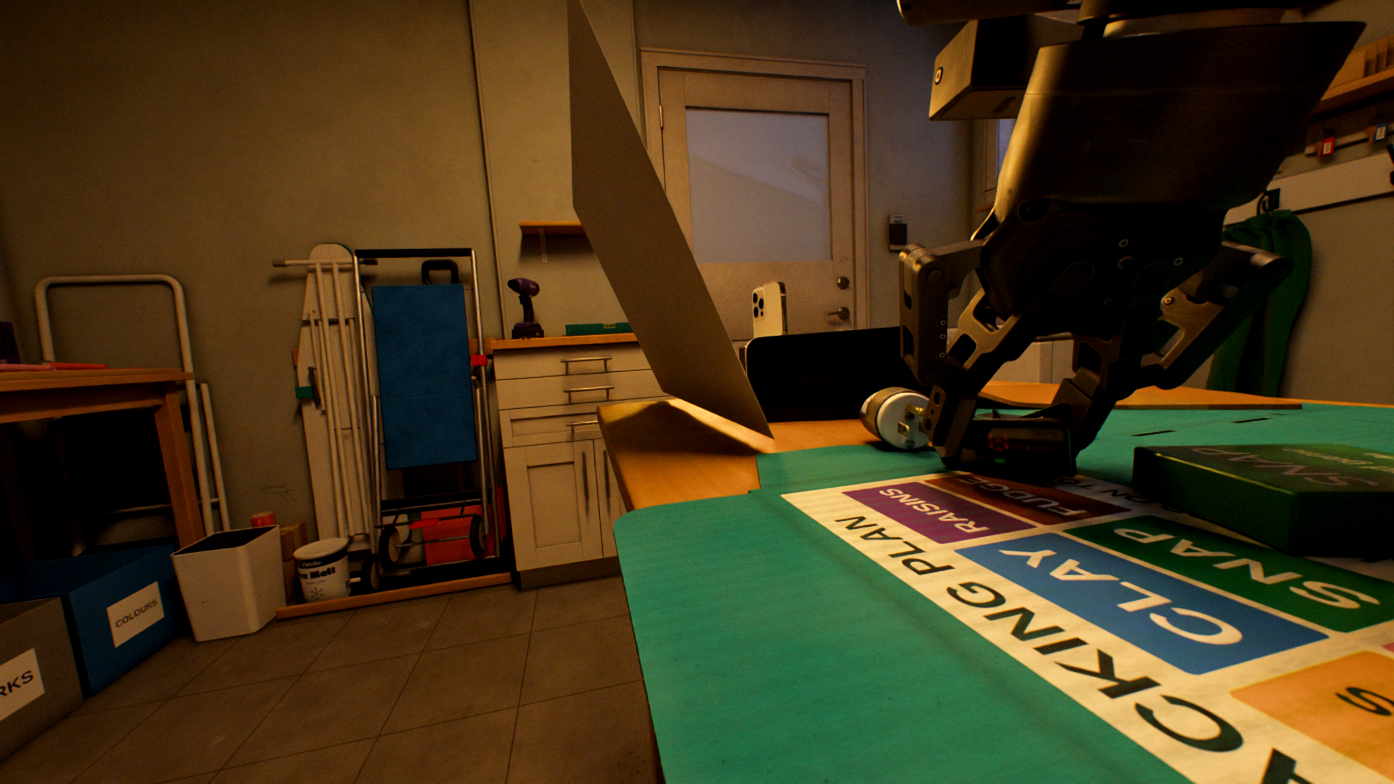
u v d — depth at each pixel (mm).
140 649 1381
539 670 1238
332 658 1345
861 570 147
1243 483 152
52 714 1148
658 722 92
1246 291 178
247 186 1713
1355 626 107
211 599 1457
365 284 1828
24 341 1617
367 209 1804
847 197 2239
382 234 1824
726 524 192
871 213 2276
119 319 1669
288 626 1529
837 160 2209
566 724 1051
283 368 1796
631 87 1901
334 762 988
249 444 1796
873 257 2302
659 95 2009
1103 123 142
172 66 1631
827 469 264
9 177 1566
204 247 1703
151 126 1635
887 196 2285
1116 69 136
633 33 1882
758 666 106
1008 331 189
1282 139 133
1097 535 161
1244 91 125
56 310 1628
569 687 1167
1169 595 124
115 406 1362
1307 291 1323
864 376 433
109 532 1726
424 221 1852
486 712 1102
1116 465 238
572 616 1484
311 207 1763
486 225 1903
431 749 1006
